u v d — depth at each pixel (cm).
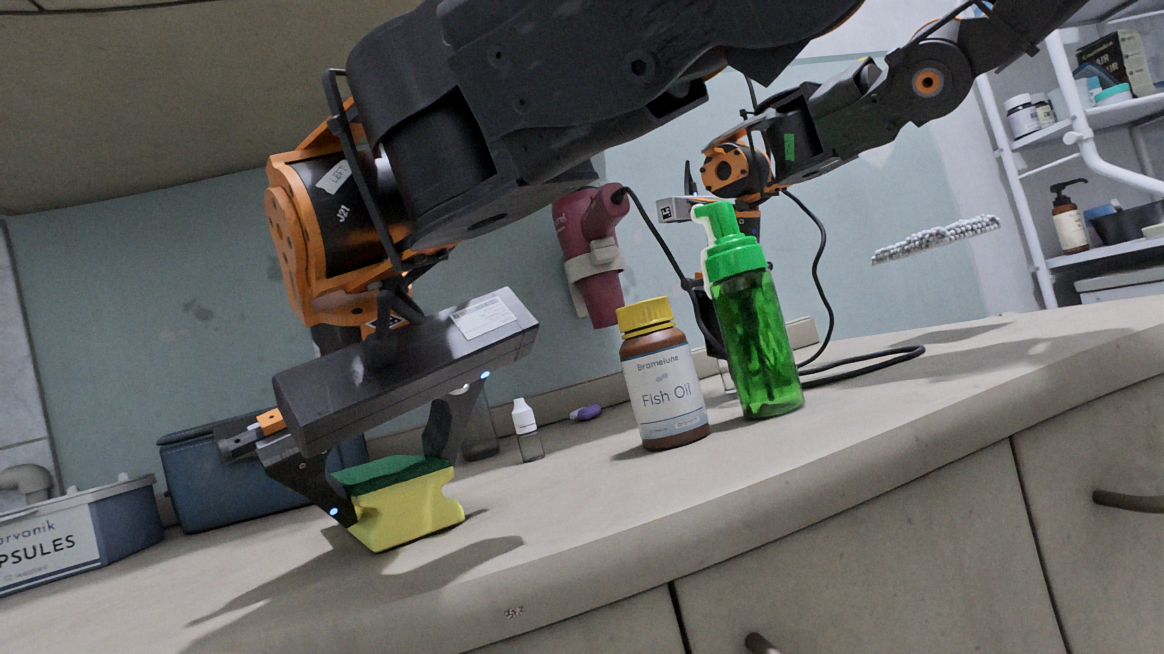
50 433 71.2
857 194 101.5
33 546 51.3
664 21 13.2
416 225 21.1
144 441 73.7
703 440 41.3
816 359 72.0
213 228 78.5
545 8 14.3
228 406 76.6
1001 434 31.6
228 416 76.5
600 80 14.6
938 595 31.7
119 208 76.0
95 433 72.5
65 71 50.5
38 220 73.7
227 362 77.2
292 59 58.7
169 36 49.8
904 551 31.5
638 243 91.6
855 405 37.7
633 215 91.9
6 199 68.8
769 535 27.8
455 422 37.4
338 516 33.7
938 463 30.4
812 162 49.0
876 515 31.3
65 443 71.7
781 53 13.2
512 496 39.6
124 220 76.0
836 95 44.1
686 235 93.4
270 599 27.6
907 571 31.4
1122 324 37.1
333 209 23.6
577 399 85.4
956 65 37.1
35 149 60.5
